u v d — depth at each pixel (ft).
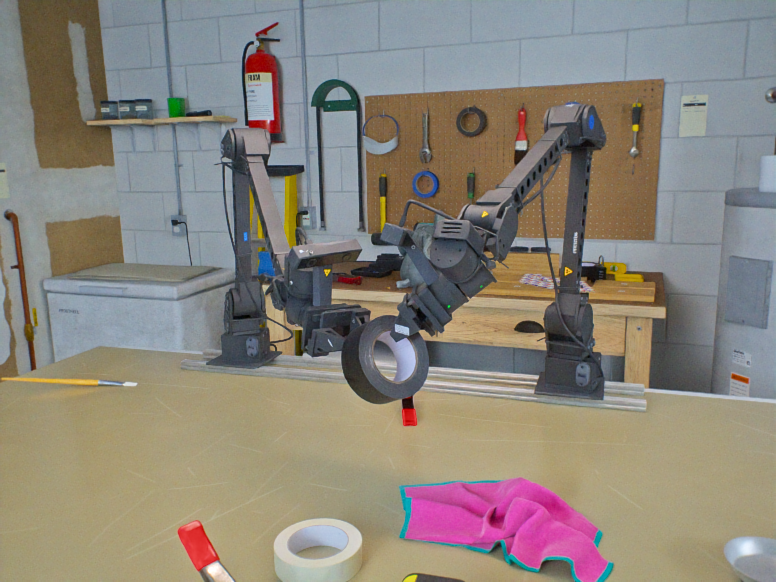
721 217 8.559
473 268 3.177
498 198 3.422
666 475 3.610
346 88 9.725
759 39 8.073
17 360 10.141
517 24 8.989
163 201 11.537
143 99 10.783
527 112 9.071
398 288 8.166
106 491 3.555
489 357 9.989
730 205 7.314
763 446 3.947
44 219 10.457
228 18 10.465
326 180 10.389
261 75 9.867
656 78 8.527
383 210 9.920
